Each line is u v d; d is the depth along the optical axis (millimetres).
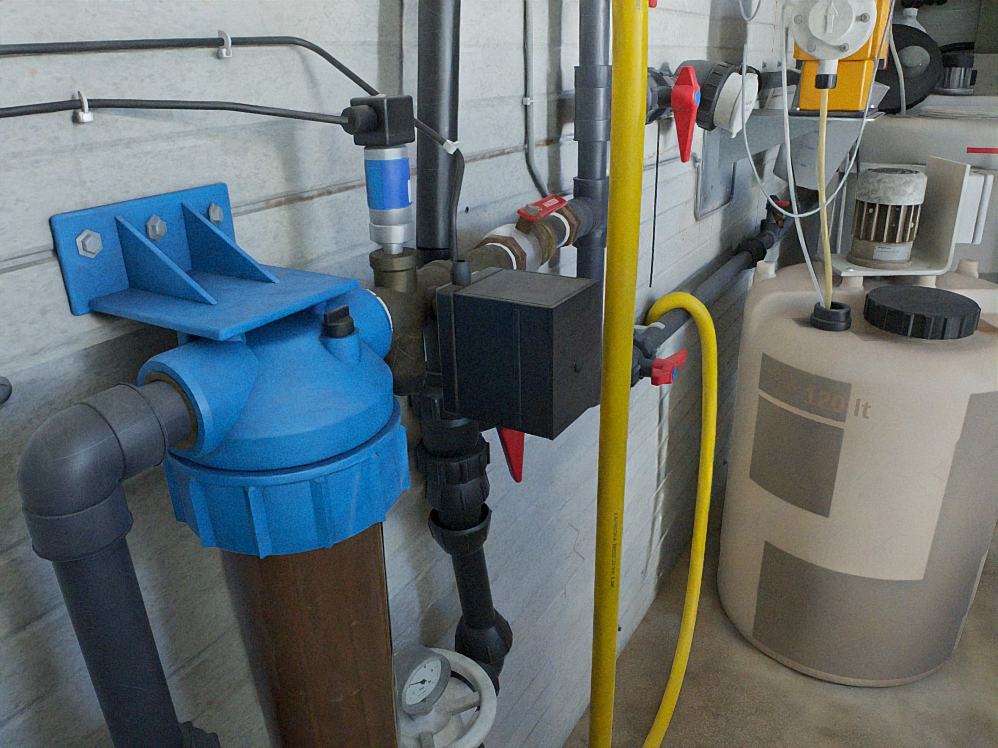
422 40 541
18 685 410
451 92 551
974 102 1859
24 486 301
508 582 946
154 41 402
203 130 451
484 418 471
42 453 299
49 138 373
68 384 407
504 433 679
